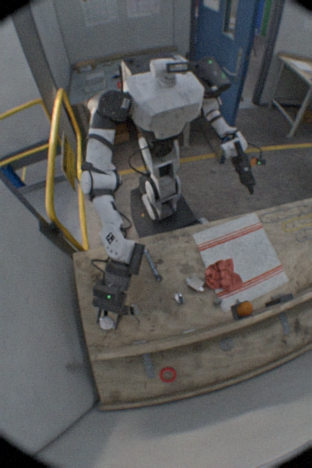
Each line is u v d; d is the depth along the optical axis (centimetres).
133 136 246.2
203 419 48.2
